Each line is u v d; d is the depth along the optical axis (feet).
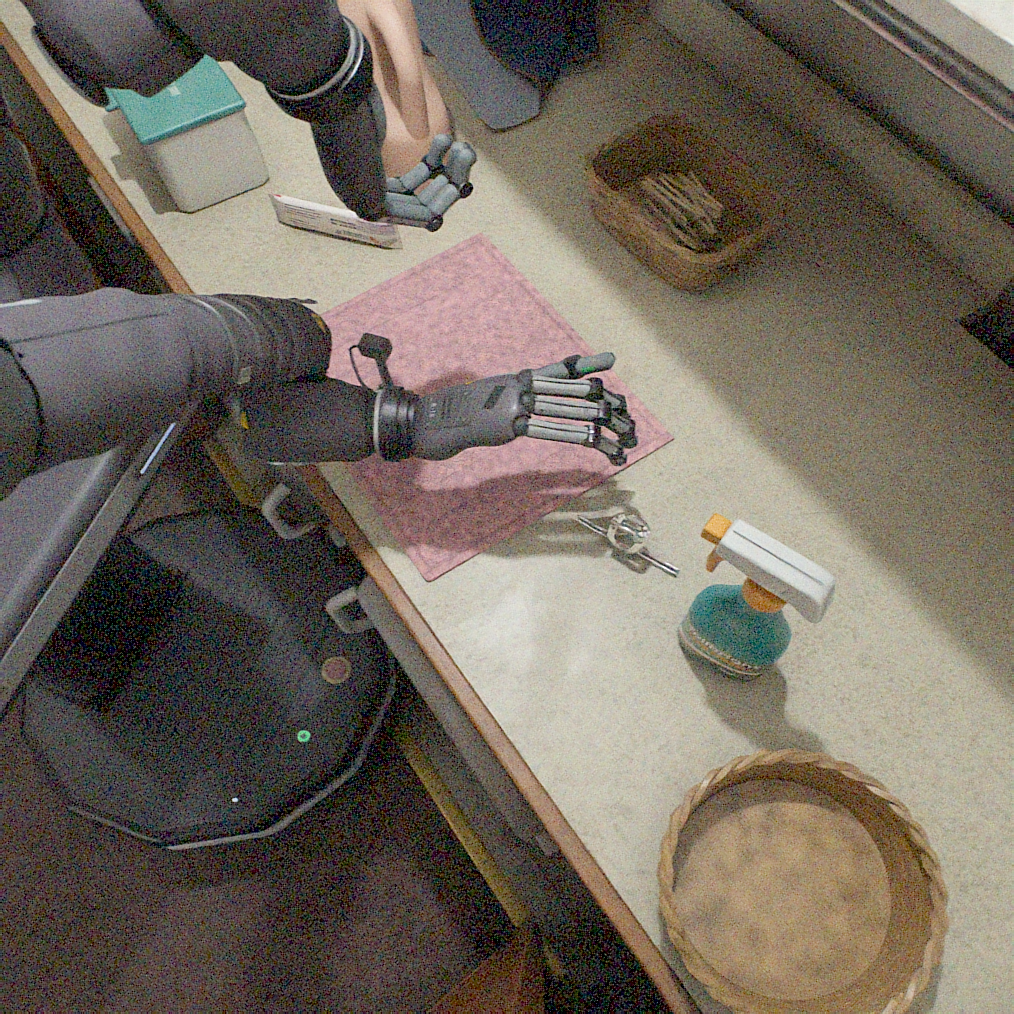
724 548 1.846
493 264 3.080
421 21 3.623
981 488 2.677
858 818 2.259
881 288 3.010
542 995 2.144
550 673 2.466
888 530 2.626
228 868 5.002
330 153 1.794
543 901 4.884
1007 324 3.200
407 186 2.123
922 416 2.790
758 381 2.862
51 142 4.646
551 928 4.825
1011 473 2.696
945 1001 2.101
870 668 2.449
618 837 2.277
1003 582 2.547
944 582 2.552
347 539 2.660
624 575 2.586
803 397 2.832
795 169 3.253
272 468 4.075
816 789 2.299
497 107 3.424
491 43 3.572
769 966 2.128
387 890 4.932
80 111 3.481
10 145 2.062
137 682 4.631
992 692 2.412
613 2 3.680
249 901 4.925
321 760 4.434
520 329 2.957
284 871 4.988
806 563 1.818
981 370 2.858
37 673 4.013
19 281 2.210
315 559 4.906
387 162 3.054
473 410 2.197
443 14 3.625
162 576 4.720
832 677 2.441
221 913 4.903
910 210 3.066
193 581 4.868
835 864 2.221
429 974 4.748
